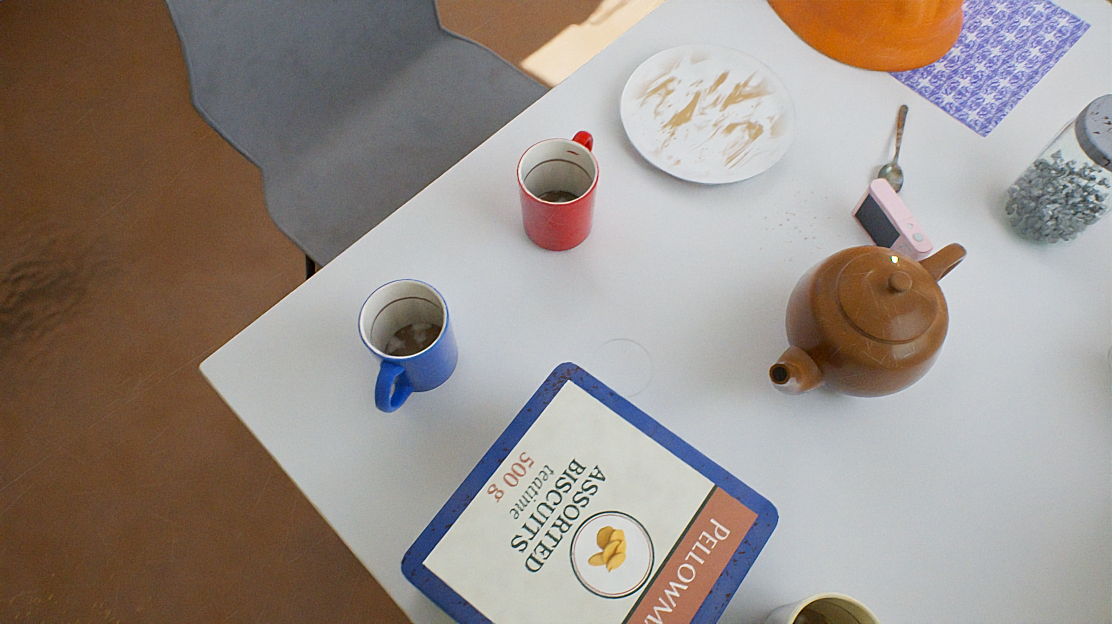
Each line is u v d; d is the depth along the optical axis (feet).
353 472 2.348
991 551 2.258
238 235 5.483
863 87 2.979
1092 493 2.330
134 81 6.062
